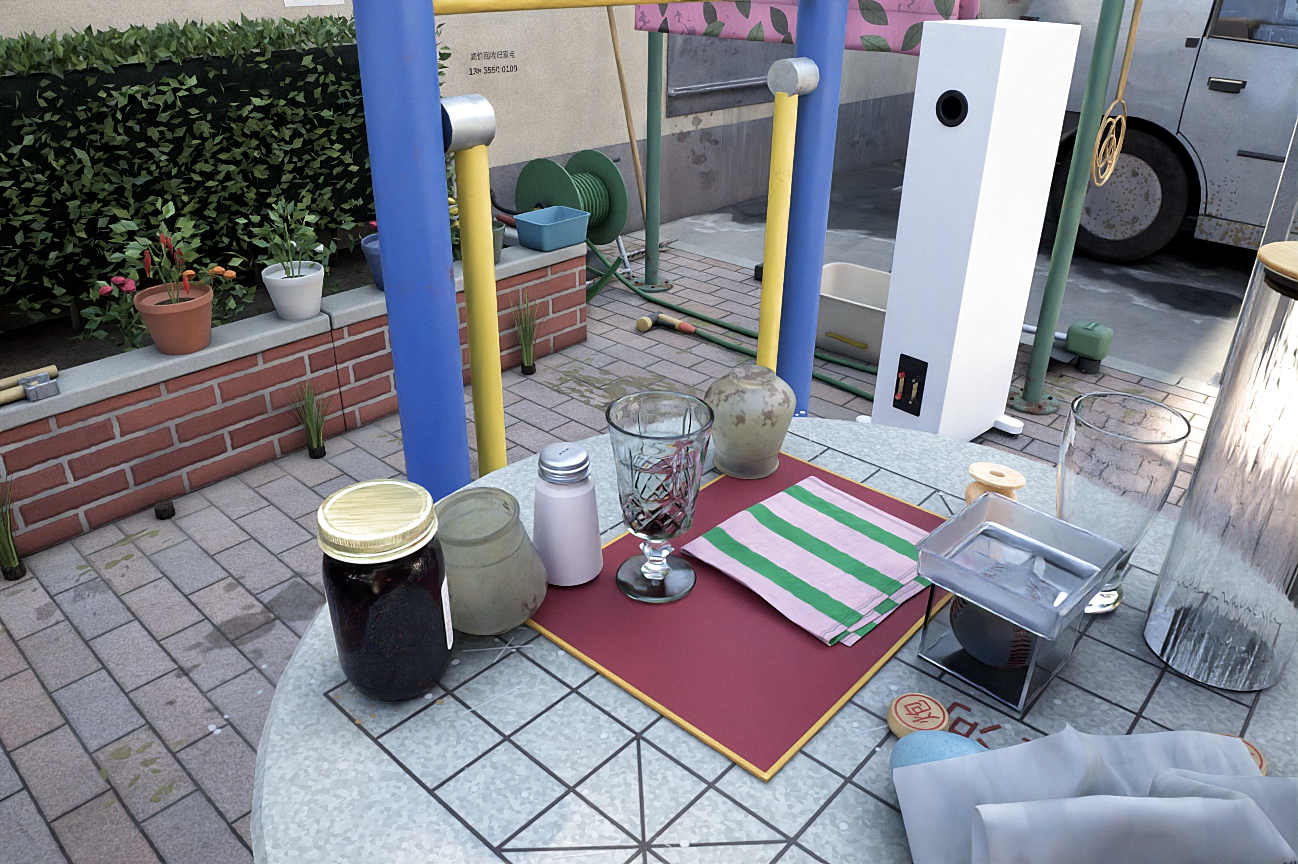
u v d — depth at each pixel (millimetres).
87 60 2139
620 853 510
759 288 3601
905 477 885
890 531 790
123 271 2389
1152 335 3221
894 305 2273
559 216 2979
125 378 1983
